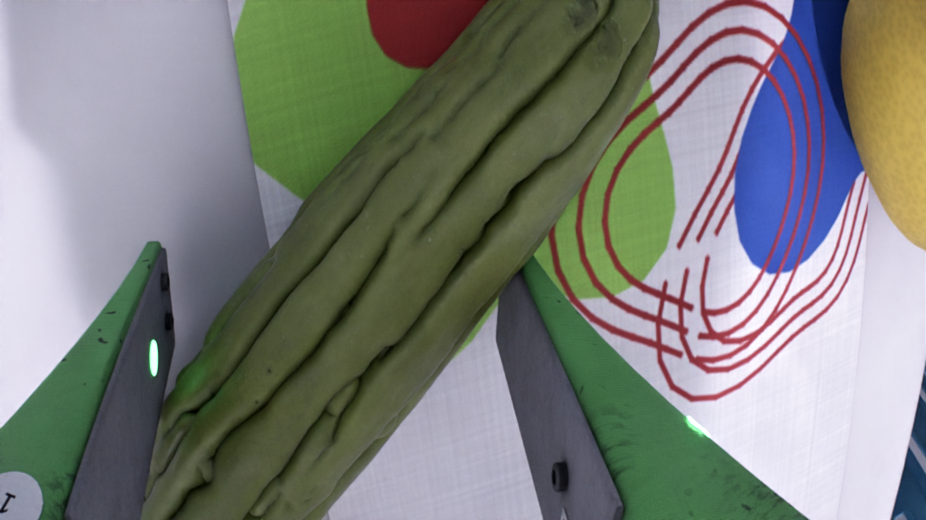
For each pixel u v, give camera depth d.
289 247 0.122
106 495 0.089
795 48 0.160
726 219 0.169
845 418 0.200
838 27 0.161
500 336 0.149
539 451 0.120
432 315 0.121
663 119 0.158
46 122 0.133
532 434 0.125
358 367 0.119
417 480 0.172
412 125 0.118
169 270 0.148
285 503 0.124
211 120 0.141
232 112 0.142
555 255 0.163
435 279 0.118
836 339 0.189
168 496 0.124
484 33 0.122
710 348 0.179
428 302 0.122
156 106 0.138
